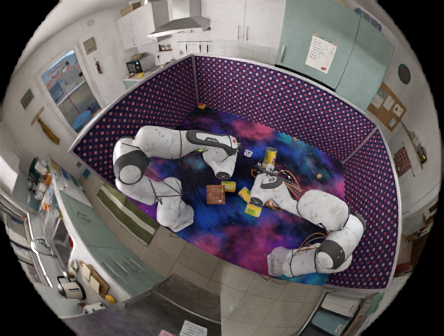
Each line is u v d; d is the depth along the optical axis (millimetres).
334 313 419
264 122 1379
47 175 753
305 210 369
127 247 1302
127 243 1331
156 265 1226
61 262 370
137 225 1475
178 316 439
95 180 1790
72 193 1113
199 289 1012
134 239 1374
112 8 754
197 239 839
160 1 883
